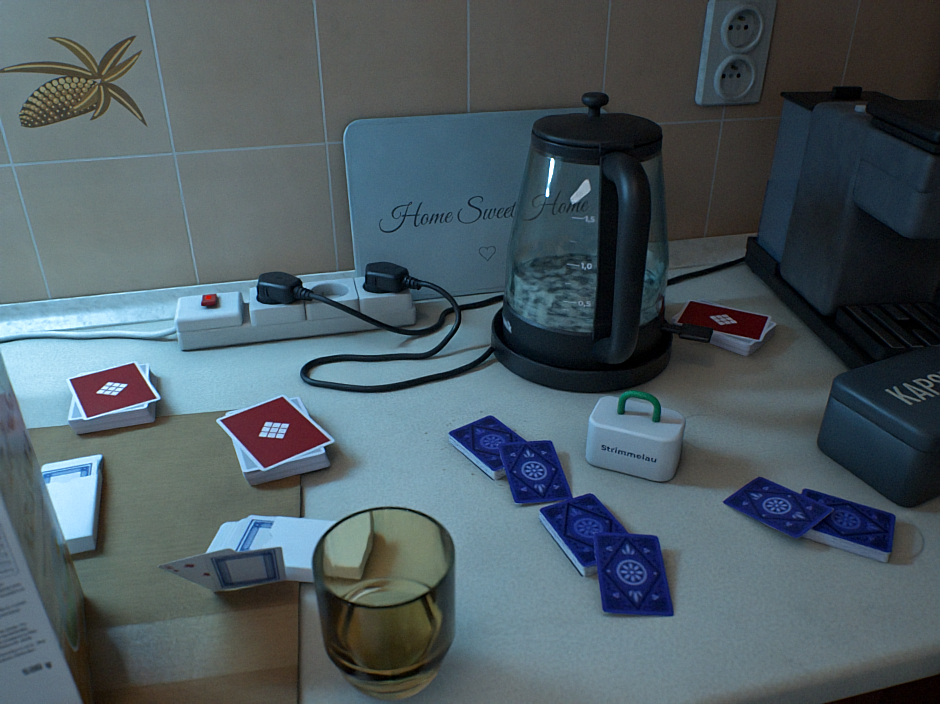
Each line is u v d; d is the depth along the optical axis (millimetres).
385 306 819
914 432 558
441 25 794
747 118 926
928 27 923
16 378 746
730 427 678
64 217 798
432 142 840
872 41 915
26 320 828
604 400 638
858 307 781
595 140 645
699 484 612
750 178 966
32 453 436
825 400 715
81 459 623
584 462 636
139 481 607
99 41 728
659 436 595
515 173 872
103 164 782
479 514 582
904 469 572
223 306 795
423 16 786
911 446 563
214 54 758
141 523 566
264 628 484
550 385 730
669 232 977
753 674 460
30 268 814
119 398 681
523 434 669
